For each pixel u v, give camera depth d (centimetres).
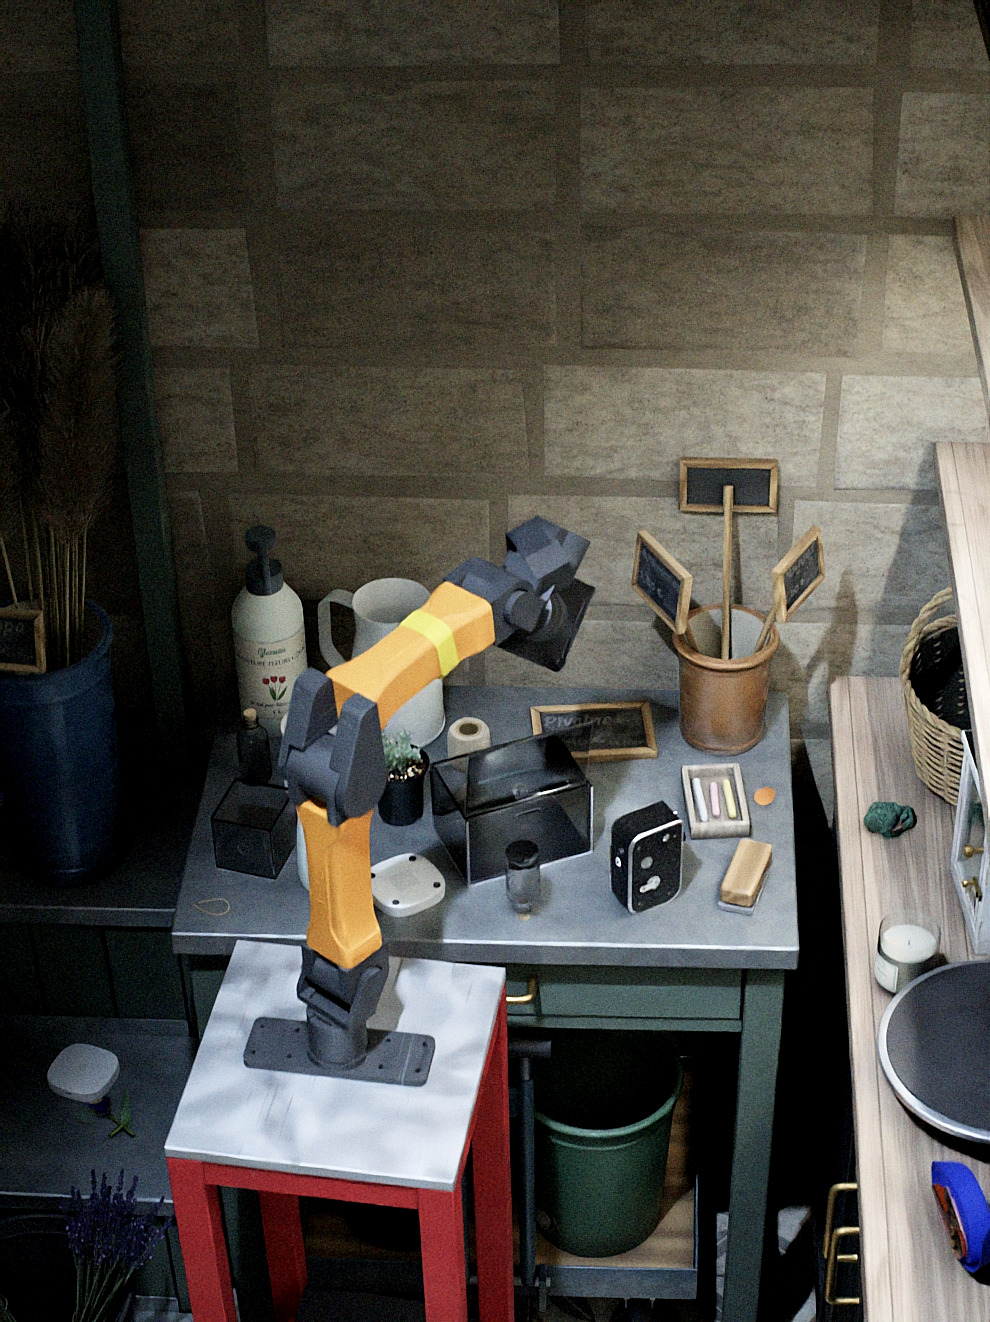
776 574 294.3
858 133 281.5
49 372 291.1
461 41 276.7
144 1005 331.3
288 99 282.3
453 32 276.1
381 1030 277.4
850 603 322.0
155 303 299.9
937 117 279.6
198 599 327.2
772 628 313.7
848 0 271.3
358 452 311.8
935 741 299.2
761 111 280.5
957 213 287.0
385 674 250.2
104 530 321.0
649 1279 337.9
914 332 297.3
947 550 287.6
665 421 307.0
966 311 295.1
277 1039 276.5
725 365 301.8
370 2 274.2
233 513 318.4
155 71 280.9
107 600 328.0
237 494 316.7
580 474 312.4
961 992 273.0
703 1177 373.7
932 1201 257.8
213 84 281.6
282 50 278.2
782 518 315.0
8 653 296.0
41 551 323.4
